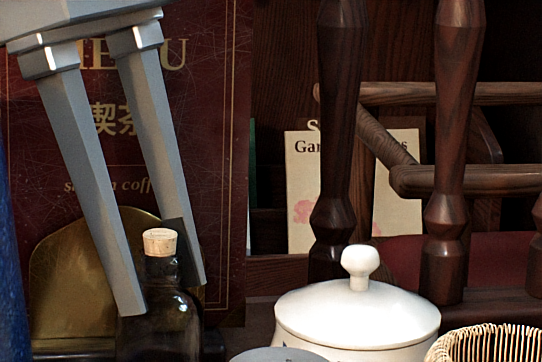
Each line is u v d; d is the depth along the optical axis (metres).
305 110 2.139
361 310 0.549
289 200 1.943
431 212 0.837
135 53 0.569
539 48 1.839
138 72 0.571
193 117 0.655
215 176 0.665
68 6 0.508
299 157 1.950
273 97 2.121
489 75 2.027
